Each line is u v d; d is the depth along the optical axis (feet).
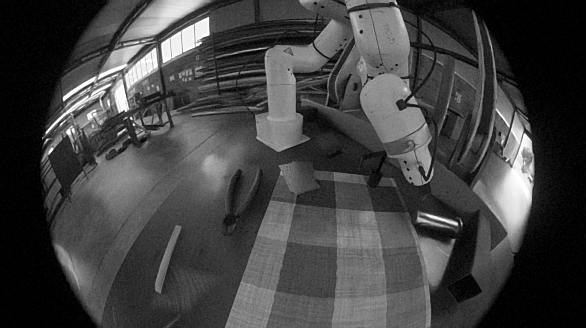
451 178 0.608
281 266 0.536
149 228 0.616
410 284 0.370
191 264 0.507
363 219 0.709
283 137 1.290
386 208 0.750
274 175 1.036
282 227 0.695
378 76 0.451
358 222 0.697
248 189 0.925
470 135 0.414
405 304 0.302
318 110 1.863
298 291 0.448
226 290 0.438
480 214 0.334
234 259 0.559
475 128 0.343
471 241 0.289
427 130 0.413
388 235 0.603
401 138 0.470
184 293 0.384
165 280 0.404
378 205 0.774
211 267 0.514
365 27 0.331
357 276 0.469
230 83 15.413
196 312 0.328
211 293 0.416
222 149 1.371
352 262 0.525
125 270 0.343
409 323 0.218
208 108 13.606
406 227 0.622
